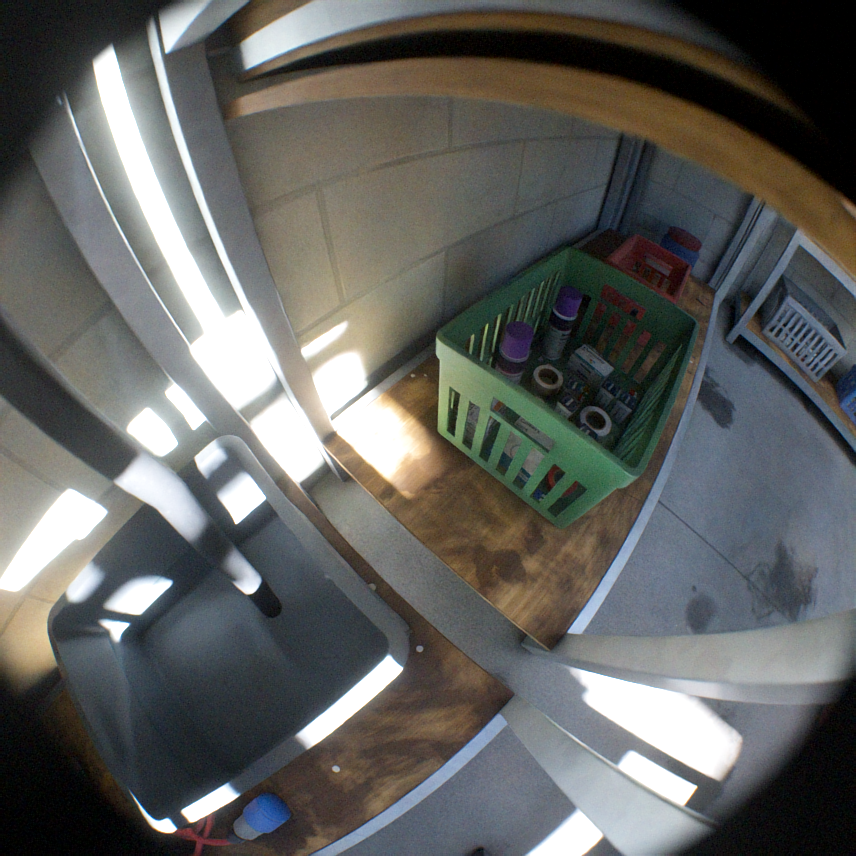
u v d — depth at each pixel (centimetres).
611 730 44.9
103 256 17.0
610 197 100.8
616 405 57.3
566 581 46.4
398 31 7.4
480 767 43.4
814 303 78.1
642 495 53.4
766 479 73.1
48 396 9.2
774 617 50.4
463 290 74.0
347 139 30.9
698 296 89.9
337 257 43.2
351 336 56.4
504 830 33.8
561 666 54.4
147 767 15.6
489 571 47.9
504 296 47.6
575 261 56.5
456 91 7.8
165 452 38.8
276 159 27.0
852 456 73.8
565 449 37.2
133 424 32.3
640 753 40.2
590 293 59.0
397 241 49.5
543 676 53.6
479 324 47.1
